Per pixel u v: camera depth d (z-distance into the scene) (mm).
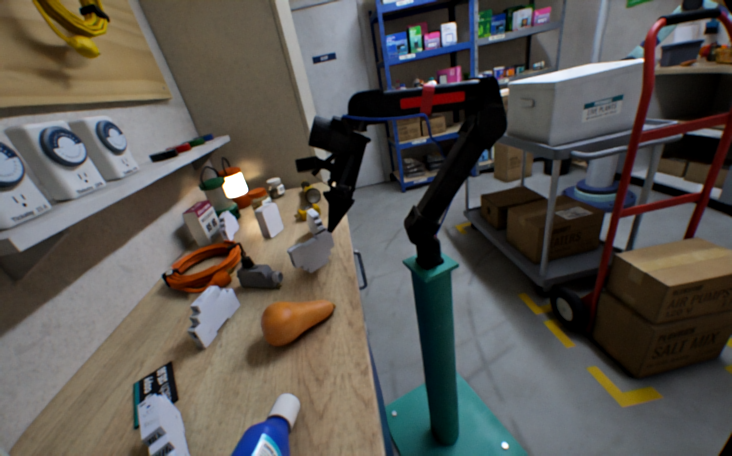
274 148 1132
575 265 1514
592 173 2209
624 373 1136
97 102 629
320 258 610
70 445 365
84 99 596
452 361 839
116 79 699
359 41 3012
